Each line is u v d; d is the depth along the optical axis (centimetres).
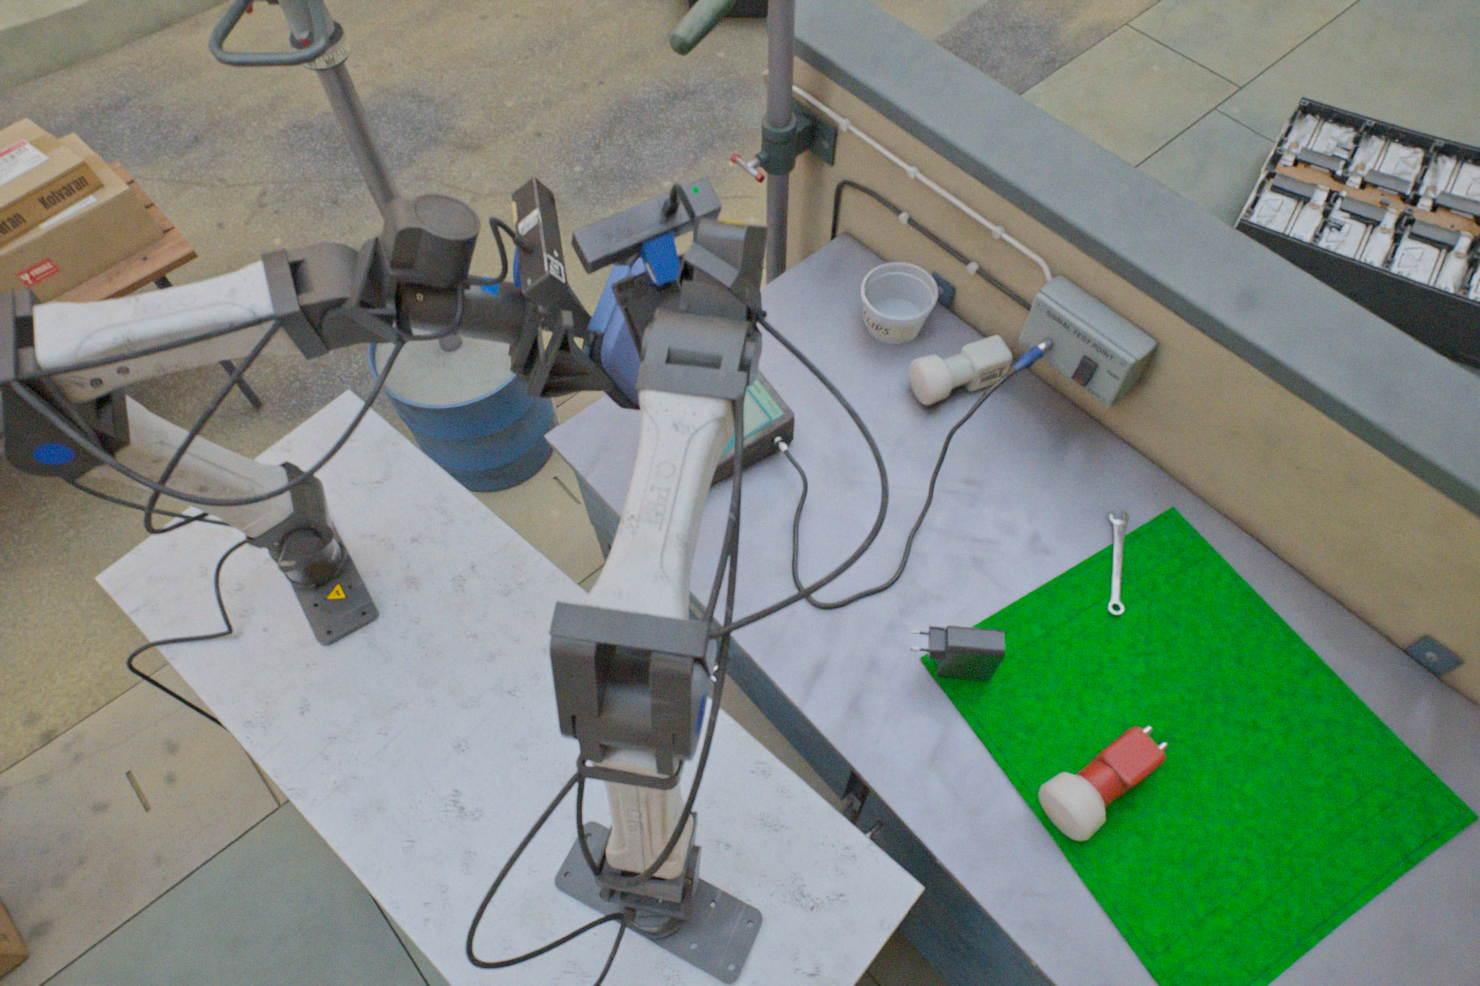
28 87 278.8
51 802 177.0
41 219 170.1
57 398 74.3
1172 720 101.7
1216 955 90.5
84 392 76.3
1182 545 112.0
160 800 176.7
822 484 117.4
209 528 115.9
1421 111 264.5
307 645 108.1
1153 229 105.1
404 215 77.4
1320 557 107.4
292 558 102.7
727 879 94.9
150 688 187.6
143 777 178.9
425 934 92.9
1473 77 270.4
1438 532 94.0
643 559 60.4
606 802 98.8
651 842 75.9
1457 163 234.2
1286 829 96.0
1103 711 102.3
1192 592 109.0
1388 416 92.3
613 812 73.4
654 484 62.4
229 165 262.1
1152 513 114.7
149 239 183.6
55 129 270.1
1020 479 117.3
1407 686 103.6
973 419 122.0
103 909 167.7
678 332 66.9
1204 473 113.4
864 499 116.3
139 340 75.3
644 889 81.2
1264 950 90.7
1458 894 93.4
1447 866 94.6
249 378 225.3
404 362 185.4
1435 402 93.0
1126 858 94.9
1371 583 104.1
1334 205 226.7
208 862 171.1
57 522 206.6
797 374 126.1
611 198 253.8
